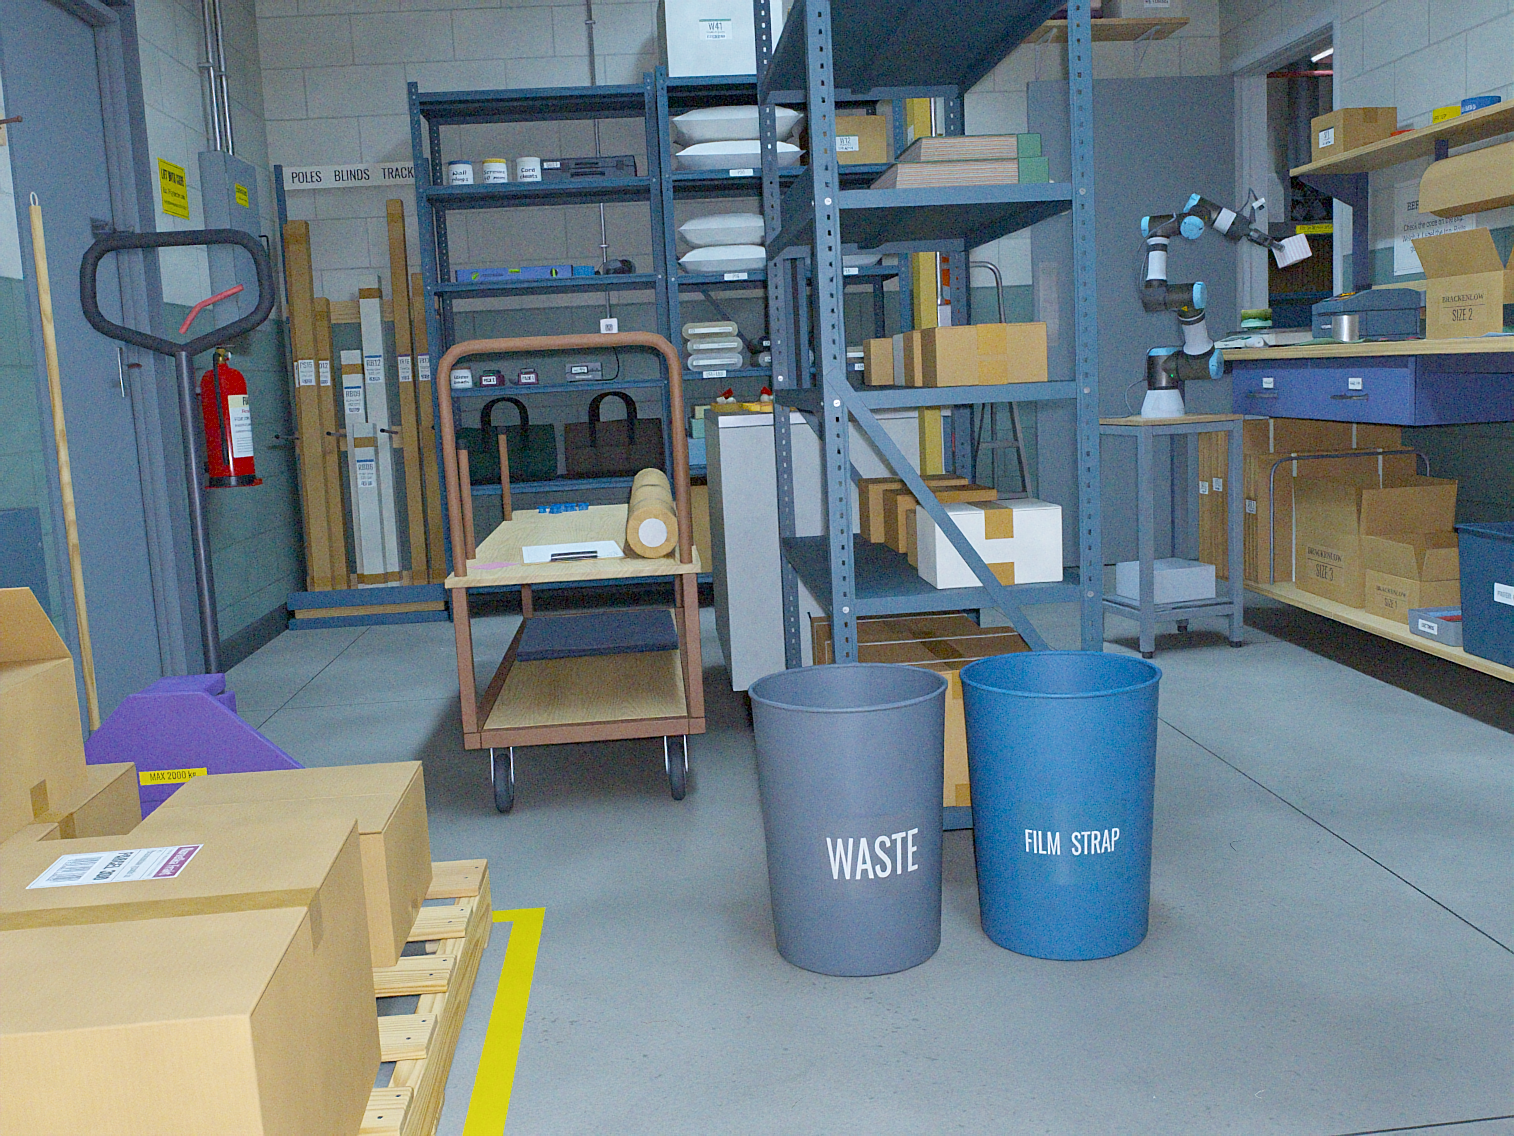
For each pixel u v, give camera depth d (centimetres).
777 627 342.4
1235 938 209.2
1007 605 227.8
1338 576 384.9
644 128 562.6
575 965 212.3
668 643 358.3
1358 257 463.8
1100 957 204.5
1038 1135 158.7
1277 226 974.2
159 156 423.8
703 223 522.0
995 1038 182.4
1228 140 567.2
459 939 198.3
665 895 239.5
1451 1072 166.7
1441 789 273.0
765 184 304.6
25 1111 105.3
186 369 240.9
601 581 534.2
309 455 545.5
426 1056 163.0
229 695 248.2
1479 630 309.0
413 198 559.0
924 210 235.9
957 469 316.8
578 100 531.0
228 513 473.6
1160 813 268.4
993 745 204.3
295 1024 120.5
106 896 133.4
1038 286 570.5
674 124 563.4
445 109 529.4
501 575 276.5
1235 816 264.3
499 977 209.3
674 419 274.1
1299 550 408.6
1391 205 452.6
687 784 304.3
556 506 404.0
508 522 383.6
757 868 250.3
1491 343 280.3
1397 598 353.8
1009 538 231.4
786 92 302.2
